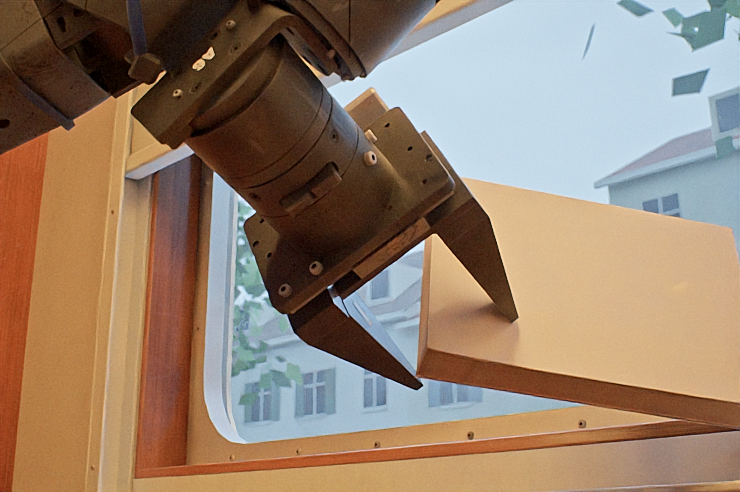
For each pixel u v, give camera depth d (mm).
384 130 471
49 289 1201
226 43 391
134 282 1040
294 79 389
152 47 401
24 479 1141
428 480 686
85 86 438
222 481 859
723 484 484
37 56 408
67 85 431
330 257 437
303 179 405
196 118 380
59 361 1139
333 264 433
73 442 1072
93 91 444
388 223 429
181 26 405
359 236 433
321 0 381
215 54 390
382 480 719
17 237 1242
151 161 1020
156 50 404
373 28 390
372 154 425
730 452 531
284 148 393
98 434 958
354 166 418
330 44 389
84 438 1056
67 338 1137
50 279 1205
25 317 1225
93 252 1136
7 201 1243
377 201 431
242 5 404
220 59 385
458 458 671
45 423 1132
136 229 1062
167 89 395
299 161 400
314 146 401
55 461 1094
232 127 380
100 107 1210
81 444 1058
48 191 1269
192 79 388
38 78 418
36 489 1113
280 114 385
